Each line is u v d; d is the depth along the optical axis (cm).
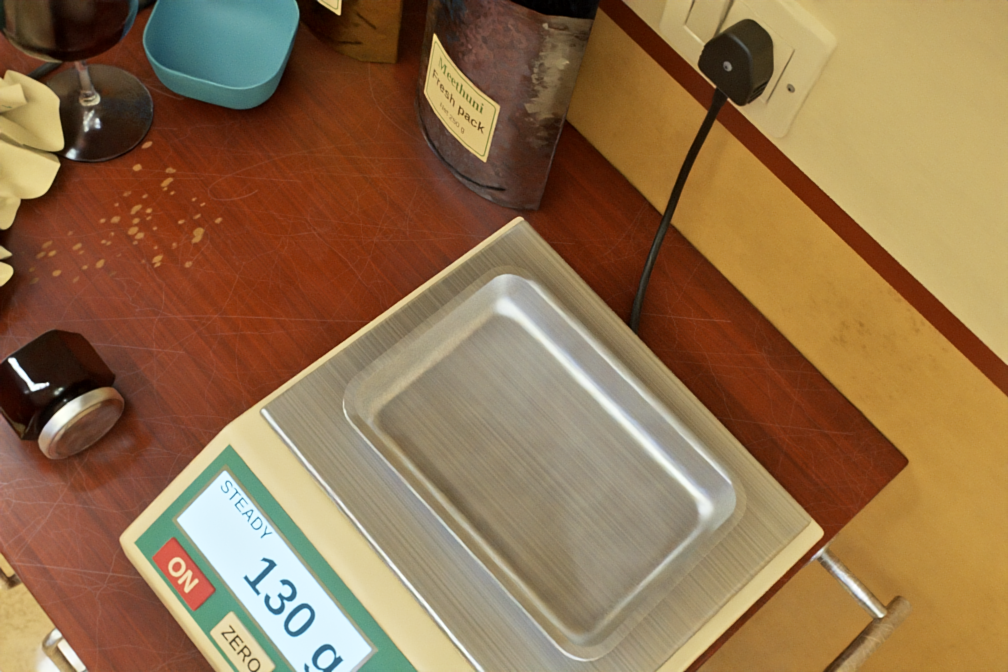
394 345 71.7
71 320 84.1
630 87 88.5
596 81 91.2
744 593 72.7
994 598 89.8
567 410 74.0
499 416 73.2
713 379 88.4
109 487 79.5
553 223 92.2
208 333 85.0
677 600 70.0
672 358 88.7
